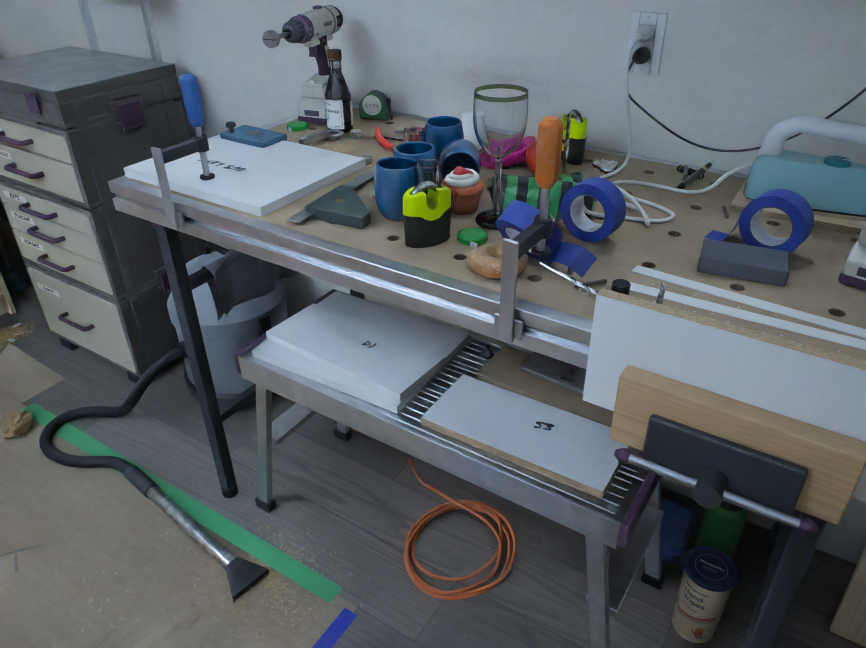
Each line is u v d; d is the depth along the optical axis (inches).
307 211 46.99
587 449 48.13
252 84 78.40
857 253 37.86
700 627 56.34
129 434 80.36
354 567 64.39
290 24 58.79
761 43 48.88
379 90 69.04
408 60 65.57
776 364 28.67
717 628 58.72
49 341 97.01
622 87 55.66
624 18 53.16
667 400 31.04
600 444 48.54
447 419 50.99
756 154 52.43
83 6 82.16
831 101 48.16
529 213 38.82
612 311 31.88
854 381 27.21
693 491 30.36
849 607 56.62
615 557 53.19
